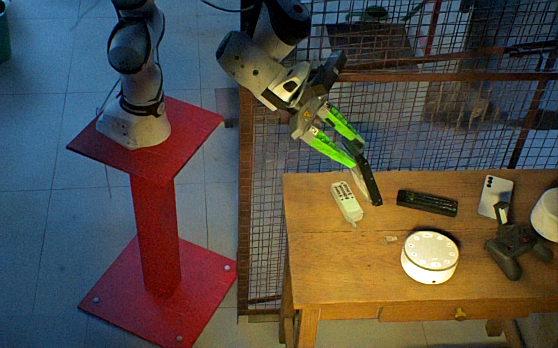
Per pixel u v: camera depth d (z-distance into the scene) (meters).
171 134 2.208
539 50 2.108
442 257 1.835
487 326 2.666
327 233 1.955
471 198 2.066
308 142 1.584
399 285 1.844
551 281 1.871
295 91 1.574
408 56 3.324
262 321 2.670
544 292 1.846
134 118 2.109
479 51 2.082
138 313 2.664
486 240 1.959
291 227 1.965
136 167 2.105
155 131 2.151
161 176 2.084
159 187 2.315
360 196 2.055
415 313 1.890
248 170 2.167
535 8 2.956
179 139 2.194
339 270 1.870
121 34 1.898
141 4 1.853
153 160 2.128
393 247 1.930
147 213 2.408
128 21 1.939
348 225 1.978
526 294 1.839
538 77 1.972
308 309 1.860
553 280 1.874
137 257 2.843
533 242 1.900
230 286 2.764
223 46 1.545
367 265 1.885
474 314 1.910
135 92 2.044
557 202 1.944
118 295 2.716
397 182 2.099
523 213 2.033
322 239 1.940
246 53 1.539
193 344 2.593
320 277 1.852
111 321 2.636
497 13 3.134
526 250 1.895
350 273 1.865
